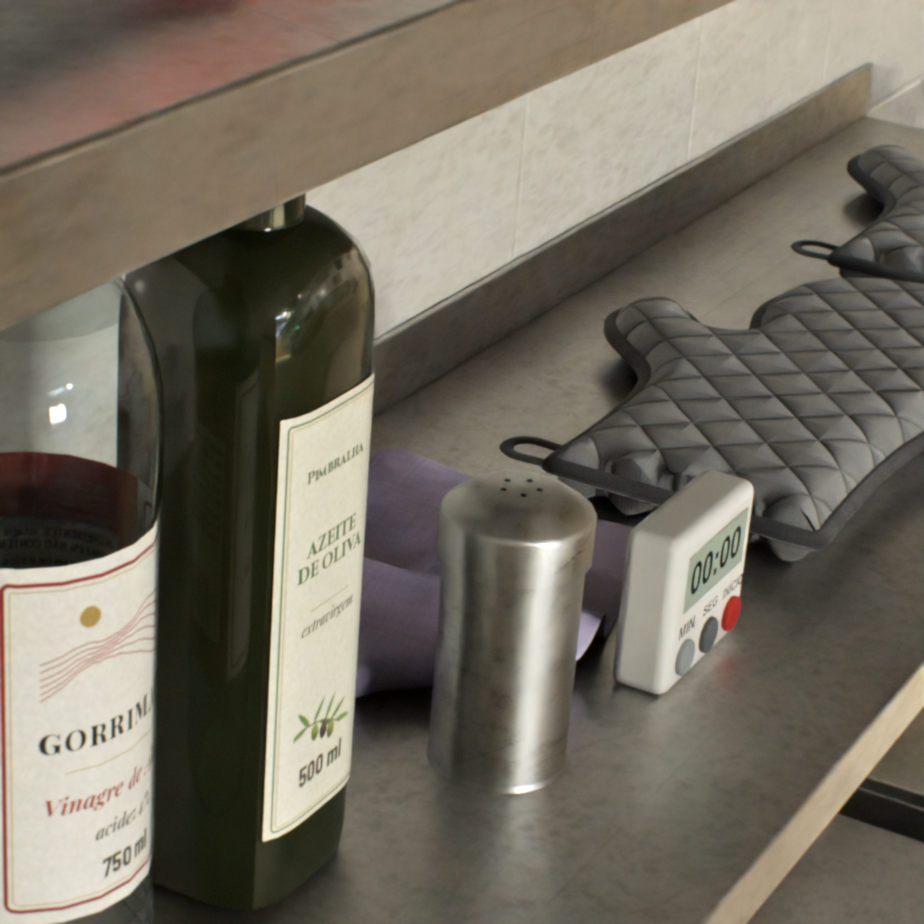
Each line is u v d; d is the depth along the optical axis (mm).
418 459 1002
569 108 1176
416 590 874
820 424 1030
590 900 749
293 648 694
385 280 1057
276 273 649
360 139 429
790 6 1404
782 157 1446
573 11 491
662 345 1107
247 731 700
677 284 1254
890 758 1856
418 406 1087
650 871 766
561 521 769
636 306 1147
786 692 876
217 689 696
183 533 681
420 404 1089
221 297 650
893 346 1119
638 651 861
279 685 695
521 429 1072
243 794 709
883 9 1553
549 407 1096
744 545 897
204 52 404
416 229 1070
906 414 1054
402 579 880
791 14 1409
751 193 1401
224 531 675
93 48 402
